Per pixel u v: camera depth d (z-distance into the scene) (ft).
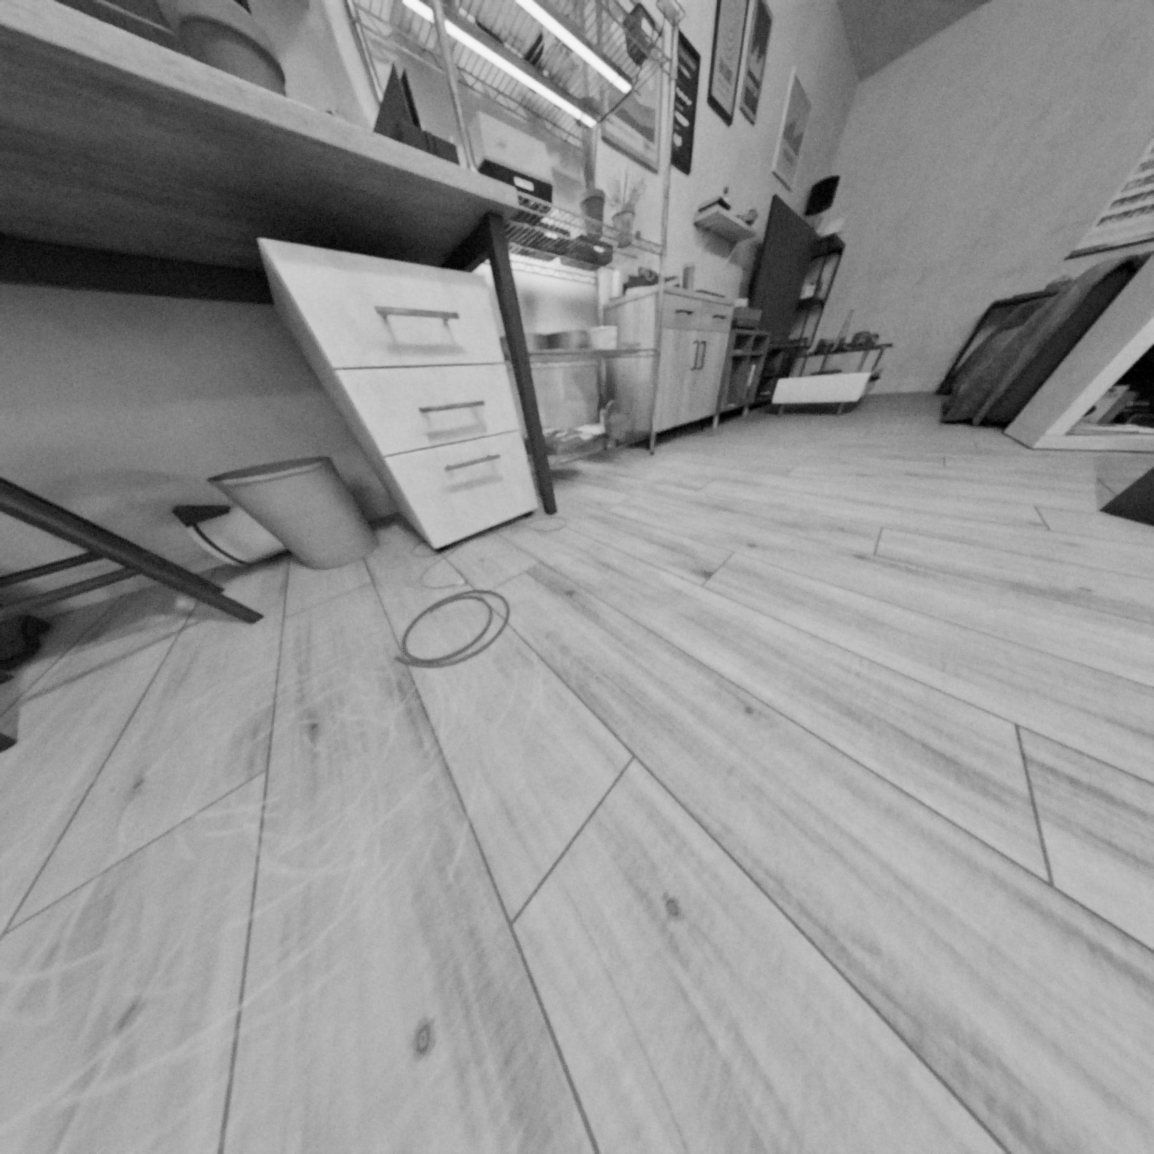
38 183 1.364
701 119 4.842
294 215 1.704
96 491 2.338
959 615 1.546
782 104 6.062
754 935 0.740
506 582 2.211
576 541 2.684
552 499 3.200
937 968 0.680
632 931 0.763
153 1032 0.713
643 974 0.708
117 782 1.219
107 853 1.019
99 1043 0.710
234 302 2.427
